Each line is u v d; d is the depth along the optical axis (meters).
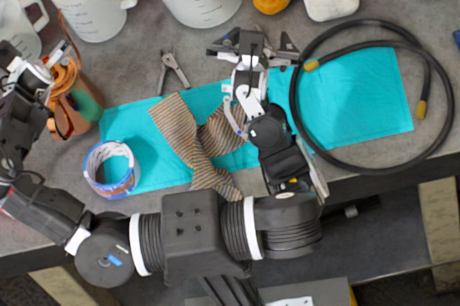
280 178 2.256
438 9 2.478
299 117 2.441
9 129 2.083
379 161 2.370
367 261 3.012
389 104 2.414
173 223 2.028
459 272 3.056
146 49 2.577
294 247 2.020
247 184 2.406
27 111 2.143
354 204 3.054
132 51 2.582
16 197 2.040
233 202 2.061
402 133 2.384
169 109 2.503
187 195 2.045
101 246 2.055
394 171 2.348
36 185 2.061
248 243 2.028
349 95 2.439
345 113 2.425
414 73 2.431
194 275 2.093
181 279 2.106
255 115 2.196
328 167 2.386
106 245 2.053
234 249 2.036
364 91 2.436
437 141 2.348
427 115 2.389
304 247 2.021
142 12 2.616
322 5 2.457
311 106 2.446
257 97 2.187
